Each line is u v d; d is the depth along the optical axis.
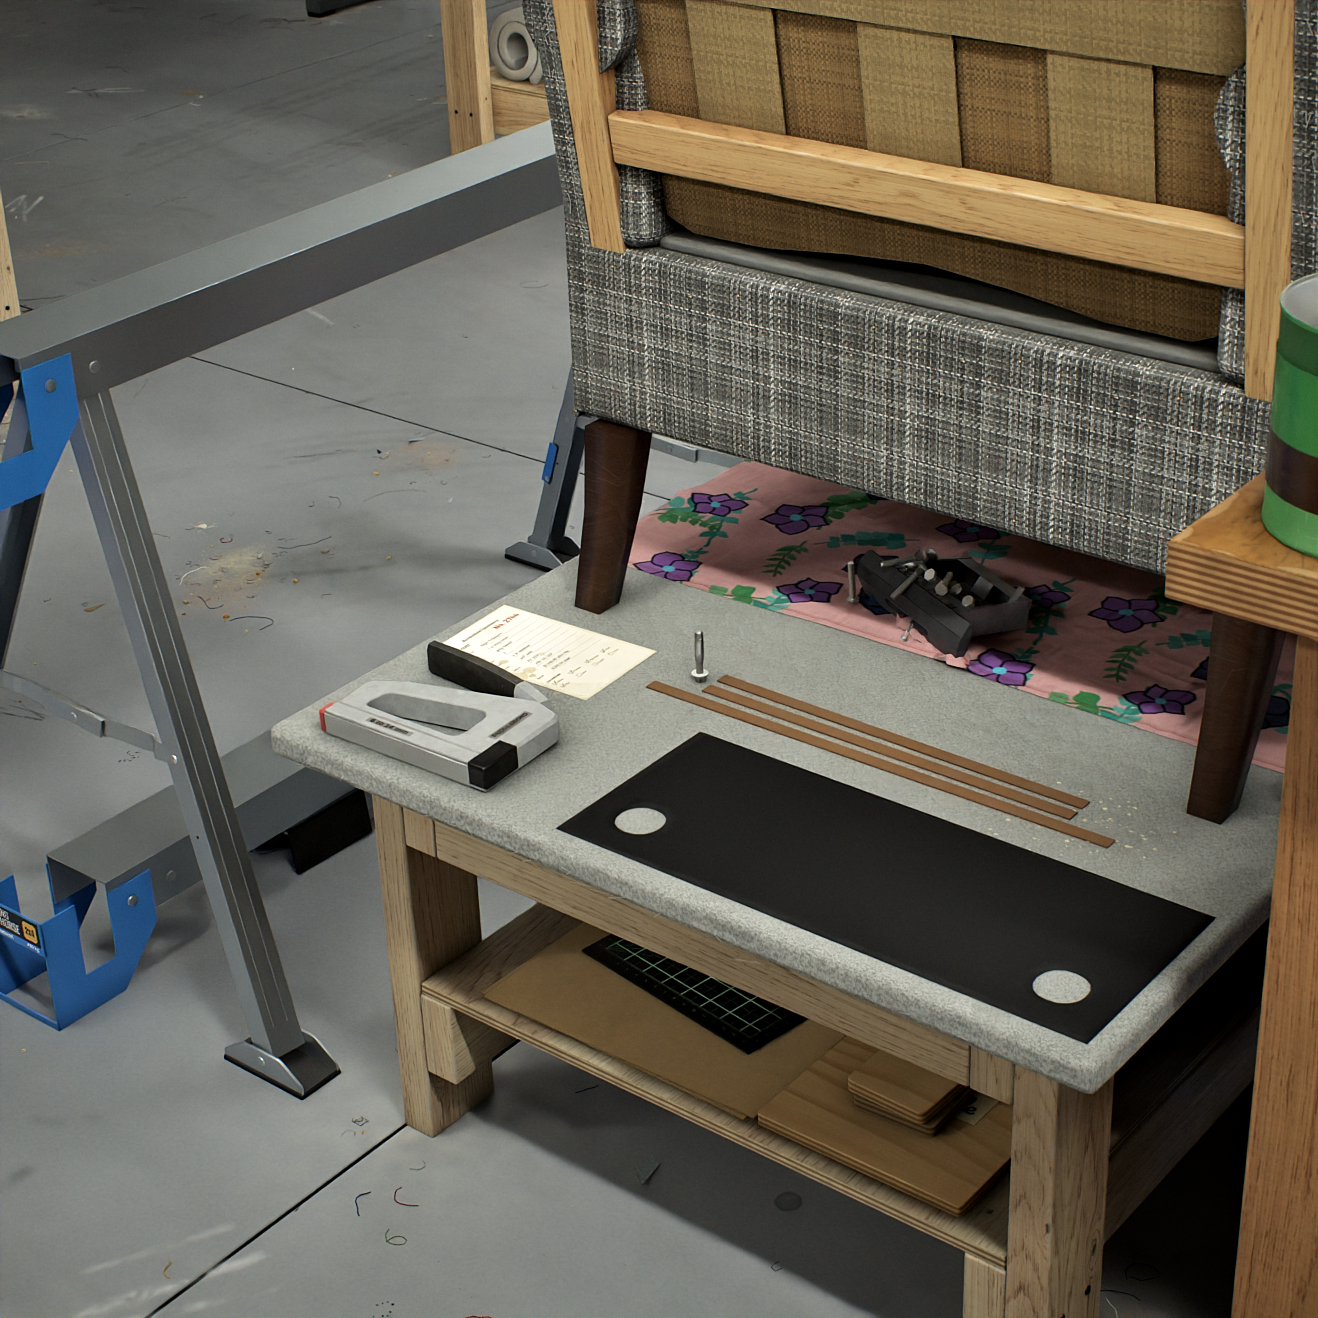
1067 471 1.985
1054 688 2.164
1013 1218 1.889
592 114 2.132
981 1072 1.850
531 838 1.987
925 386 2.042
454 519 3.597
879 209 1.992
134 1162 2.335
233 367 4.170
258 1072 2.442
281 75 5.850
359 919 2.686
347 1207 2.268
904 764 2.061
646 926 2.030
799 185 2.032
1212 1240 2.190
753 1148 2.057
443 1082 2.339
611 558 2.312
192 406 4.021
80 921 2.640
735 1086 2.112
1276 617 1.457
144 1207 2.278
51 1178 2.319
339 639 3.274
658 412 2.244
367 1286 2.175
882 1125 2.045
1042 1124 1.831
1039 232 1.904
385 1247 2.219
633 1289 2.160
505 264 4.589
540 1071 2.438
